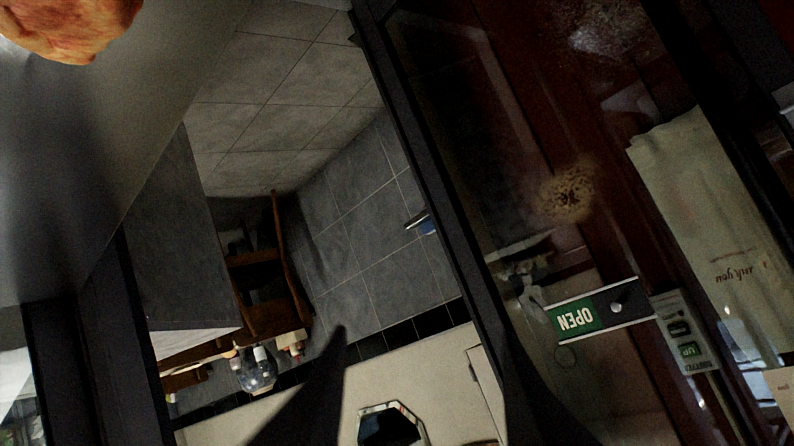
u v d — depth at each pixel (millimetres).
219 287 1409
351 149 2753
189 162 1544
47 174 422
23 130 359
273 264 2910
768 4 1001
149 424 705
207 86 1834
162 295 1117
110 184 477
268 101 2080
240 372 3245
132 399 705
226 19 329
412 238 2487
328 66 1999
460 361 2353
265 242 3513
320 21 1723
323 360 148
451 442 2445
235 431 4184
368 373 2851
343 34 1839
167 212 1287
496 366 1426
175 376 3960
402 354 2633
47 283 661
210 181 2596
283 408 130
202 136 2149
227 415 4266
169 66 352
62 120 364
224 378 4217
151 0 293
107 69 333
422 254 2449
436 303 2415
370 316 2777
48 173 422
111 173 459
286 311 2800
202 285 1317
